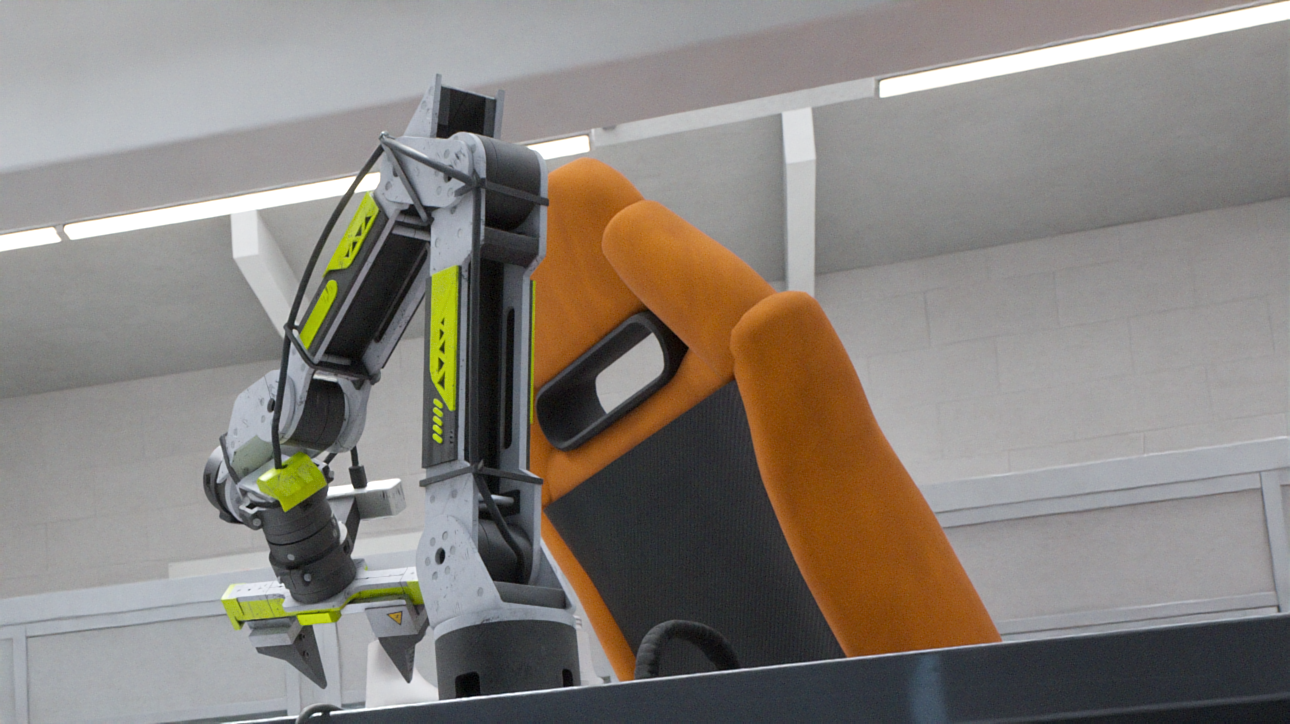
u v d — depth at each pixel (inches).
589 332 102.53
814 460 94.23
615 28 202.88
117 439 420.04
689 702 48.99
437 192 61.08
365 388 67.52
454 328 59.92
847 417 94.62
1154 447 371.21
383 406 407.37
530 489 60.22
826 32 200.07
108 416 421.44
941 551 95.38
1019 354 379.65
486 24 206.25
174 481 415.33
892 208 367.22
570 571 110.97
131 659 297.17
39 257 367.11
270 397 67.65
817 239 376.94
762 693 48.62
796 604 97.20
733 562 99.73
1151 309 375.66
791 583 96.95
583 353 103.84
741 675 48.81
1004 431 377.77
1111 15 201.08
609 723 49.35
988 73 230.12
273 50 211.44
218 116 211.65
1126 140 349.78
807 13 198.47
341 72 209.17
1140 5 199.84
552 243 102.15
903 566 94.39
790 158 331.23
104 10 216.98
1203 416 370.26
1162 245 377.26
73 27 217.52
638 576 106.33
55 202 223.49
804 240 357.71
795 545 95.07
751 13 199.81
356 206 354.40
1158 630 46.83
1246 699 46.19
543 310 104.73
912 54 204.95
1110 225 379.60
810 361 93.89
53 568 418.36
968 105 334.95
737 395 95.38
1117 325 376.53
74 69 216.63
